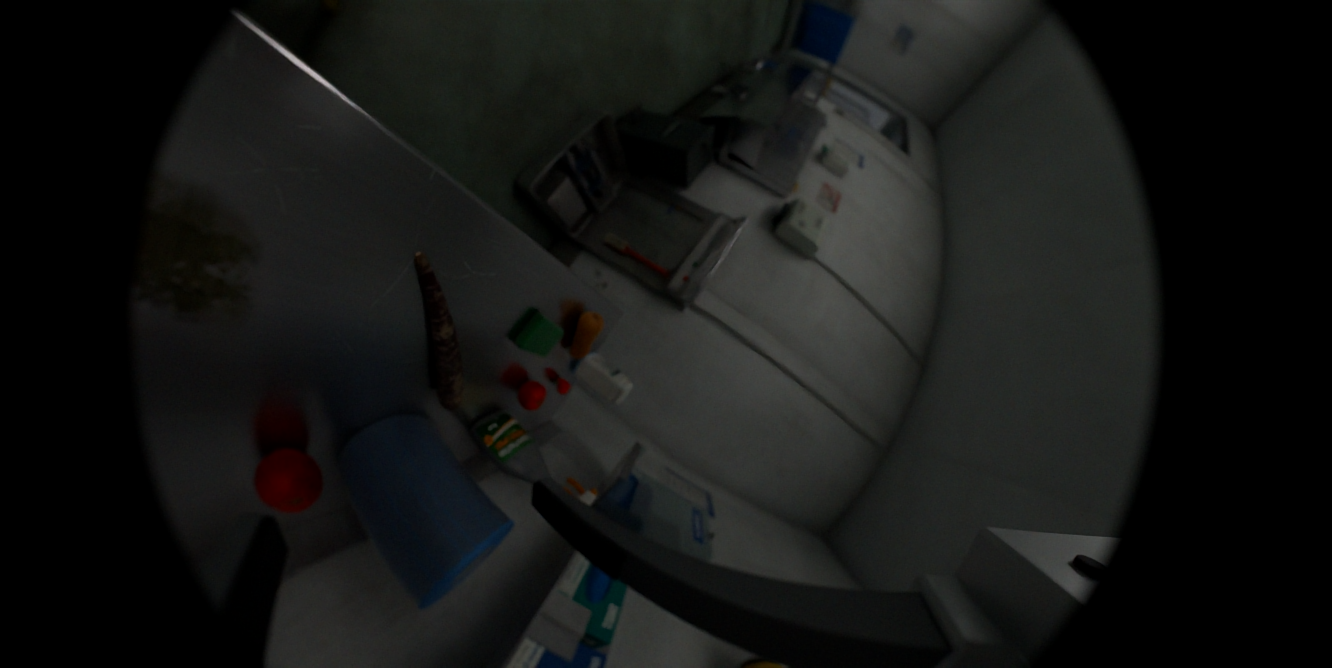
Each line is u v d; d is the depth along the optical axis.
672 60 0.927
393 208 0.093
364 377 0.118
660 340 1.225
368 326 0.112
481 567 0.186
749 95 0.910
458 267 0.183
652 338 1.233
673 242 1.228
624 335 1.258
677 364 1.196
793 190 1.162
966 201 0.627
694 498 0.813
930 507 0.375
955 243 0.778
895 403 0.919
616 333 1.266
